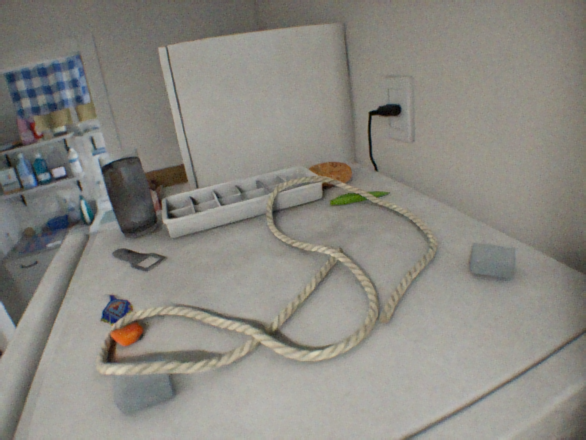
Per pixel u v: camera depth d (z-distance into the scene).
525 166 0.427
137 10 1.232
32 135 2.593
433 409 0.229
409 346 0.287
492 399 0.226
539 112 0.386
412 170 0.676
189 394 0.270
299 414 0.243
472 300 0.325
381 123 0.737
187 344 0.325
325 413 0.241
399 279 0.375
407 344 0.290
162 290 0.415
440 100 0.549
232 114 0.751
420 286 0.358
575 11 0.306
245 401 0.259
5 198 2.607
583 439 0.286
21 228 2.923
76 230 2.821
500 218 0.490
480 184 0.514
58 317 0.404
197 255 0.485
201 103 0.722
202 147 0.754
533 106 0.391
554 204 0.397
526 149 0.418
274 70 0.747
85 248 0.582
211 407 0.257
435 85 0.550
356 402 0.246
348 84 0.812
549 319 0.282
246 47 0.711
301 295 0.358
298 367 0.285
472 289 0.340
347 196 0.573
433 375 0.256
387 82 0.653
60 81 1.684
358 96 0.798
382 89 0.699
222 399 0.263
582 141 0.342
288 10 1.050
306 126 0.815
